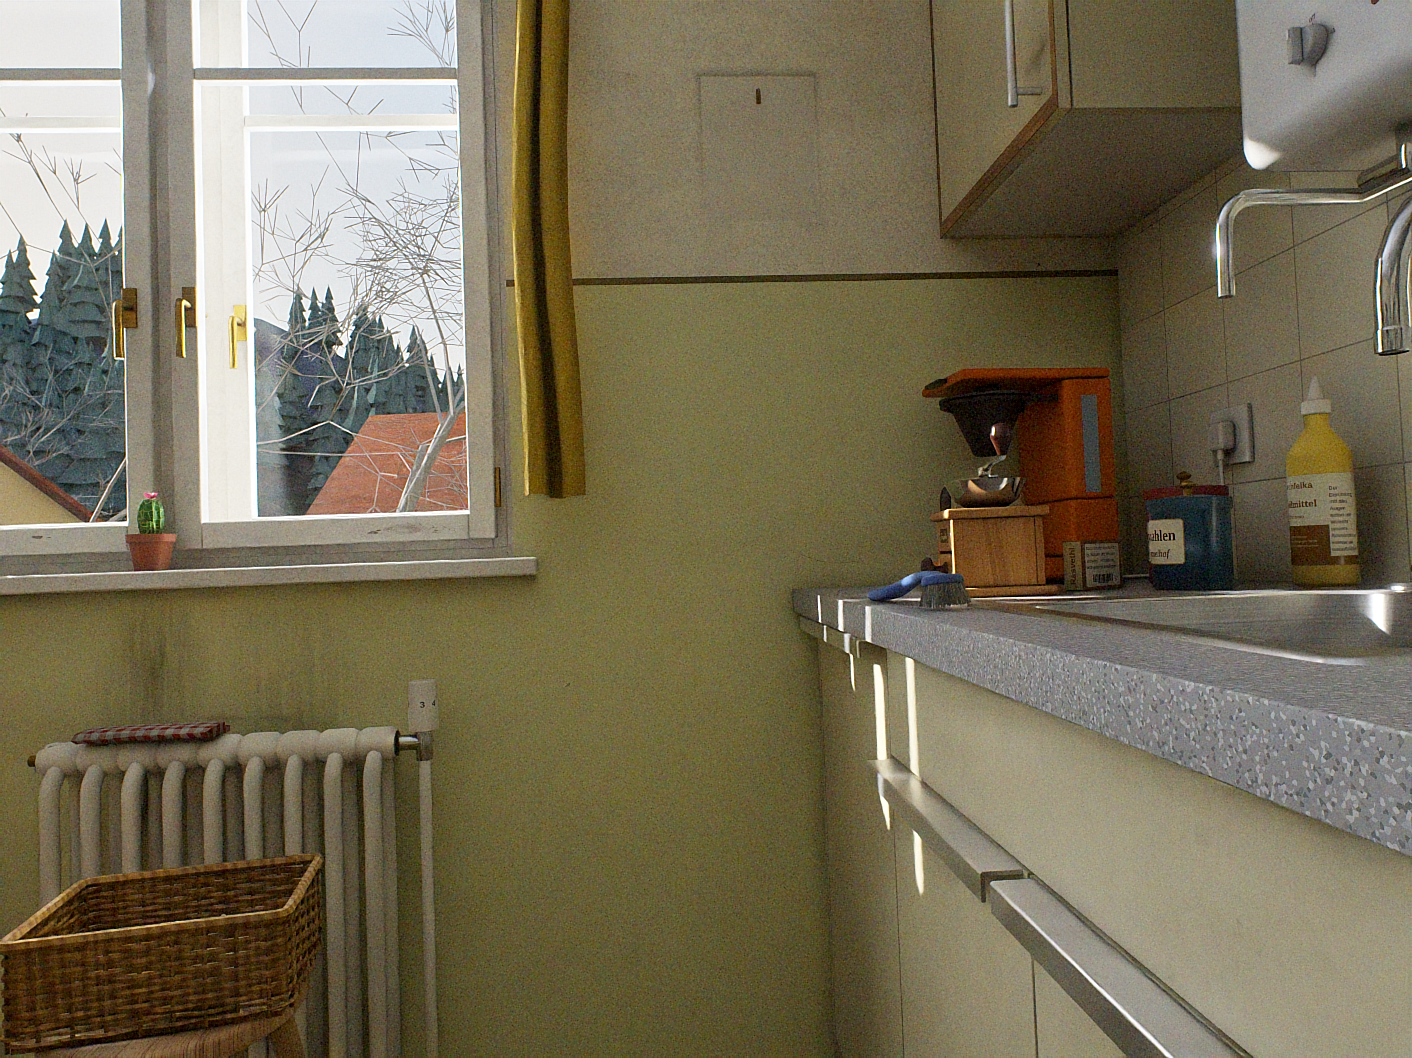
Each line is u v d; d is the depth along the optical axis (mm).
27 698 1469
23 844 1460
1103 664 474
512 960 1503
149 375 1545
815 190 1584
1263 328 1236
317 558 1581
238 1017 1036
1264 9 942
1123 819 537
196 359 1551
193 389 1549
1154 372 1506
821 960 1535
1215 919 450
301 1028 1360
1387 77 800
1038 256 1606
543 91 1461
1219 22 1142
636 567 1539
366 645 1506
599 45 1569
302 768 1389
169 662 1485
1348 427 1091
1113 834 550
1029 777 673
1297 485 1050
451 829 1504
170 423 1573
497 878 1506
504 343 1615
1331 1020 373
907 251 1591
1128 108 1133
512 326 1540
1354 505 1030
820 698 1542
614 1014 1510
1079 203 1445
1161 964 501
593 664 1529
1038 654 555
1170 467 1469
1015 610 819
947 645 729
